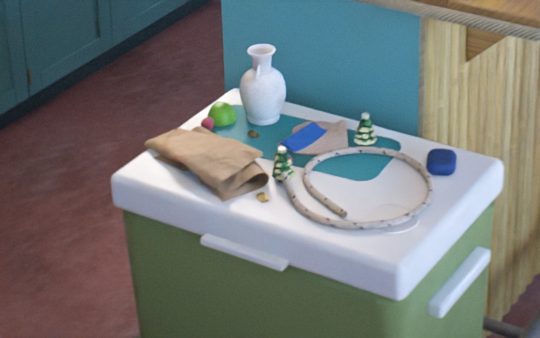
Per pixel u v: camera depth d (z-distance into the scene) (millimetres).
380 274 2054
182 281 2289
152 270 2317
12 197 3518
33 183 3579
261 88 2386
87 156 3700
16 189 3553
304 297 2156
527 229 3038
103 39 4040
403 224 2137
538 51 2875
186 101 3975
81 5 3935
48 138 3791
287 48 2572
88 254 3284
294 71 2582
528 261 3103
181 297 2306
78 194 3527
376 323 2098
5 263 3255
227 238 2191
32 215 3441
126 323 3042
